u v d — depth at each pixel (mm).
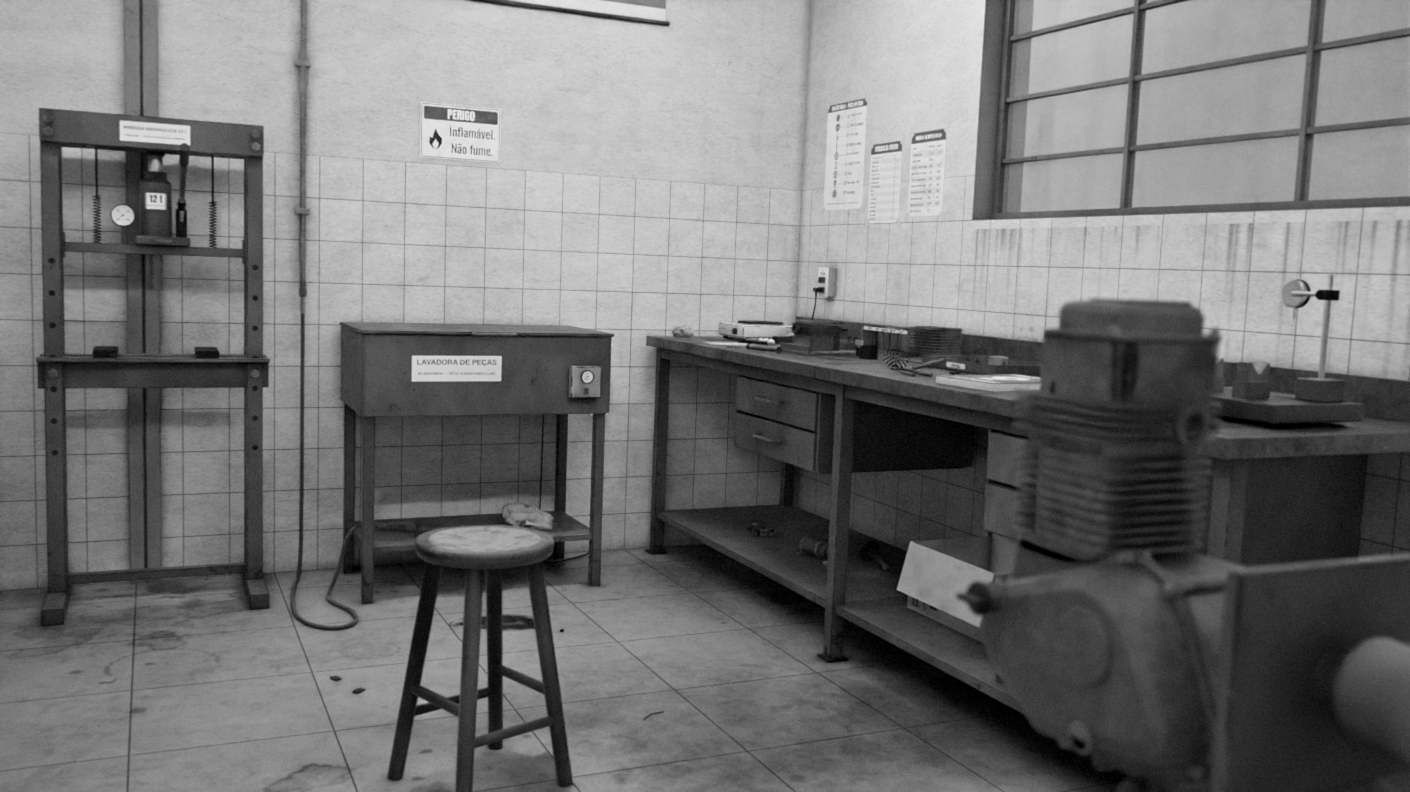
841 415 3546
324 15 4241
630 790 2672
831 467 3722
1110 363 1040
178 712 3020
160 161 3880
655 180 4826
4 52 3853
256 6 4146
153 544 4169
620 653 3615
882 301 4549
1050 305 3699
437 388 4019
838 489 3566
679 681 3390
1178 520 1106
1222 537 2286
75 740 2825
